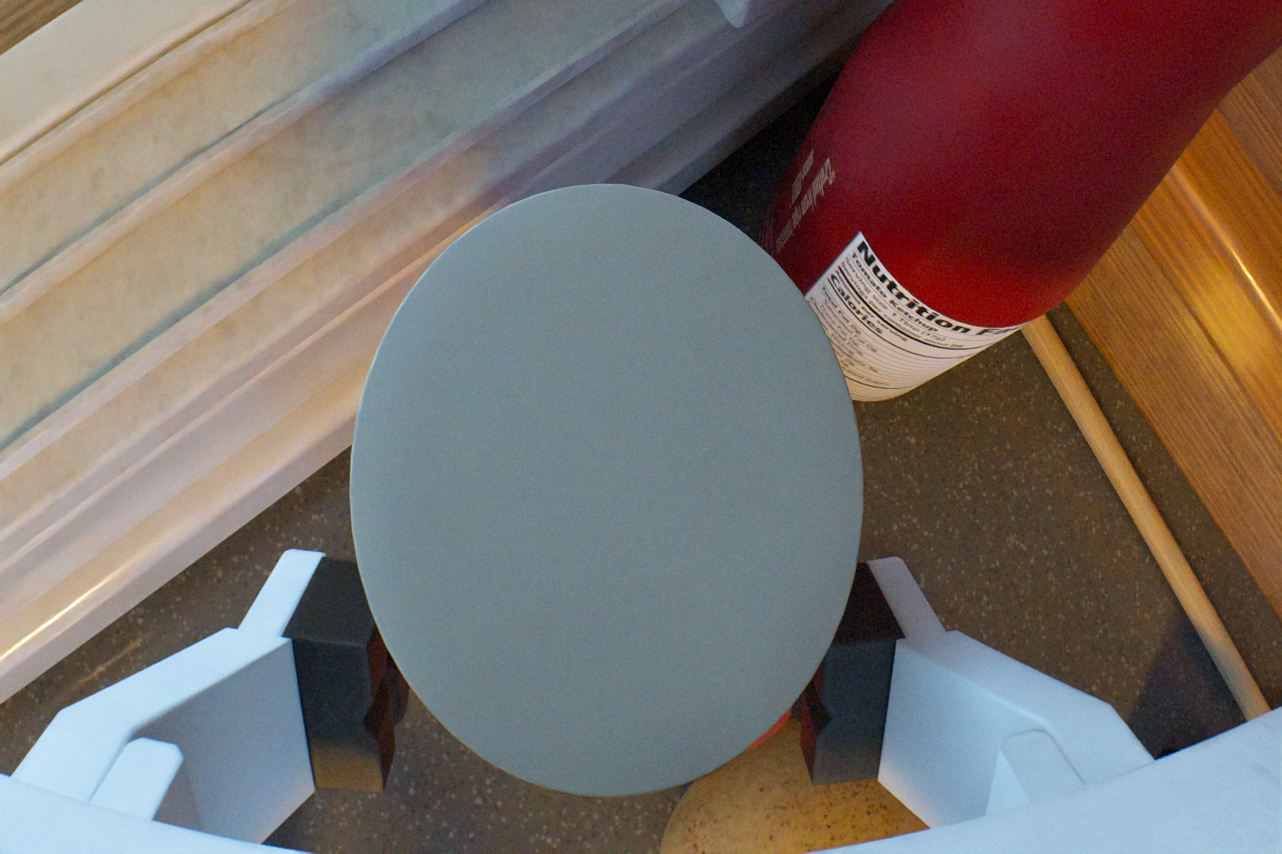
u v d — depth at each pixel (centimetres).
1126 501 25.8
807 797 16.1
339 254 15.1
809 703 8.0
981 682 6.8
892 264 17.6
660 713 6.0
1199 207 21.8
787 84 25.4
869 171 17.5
